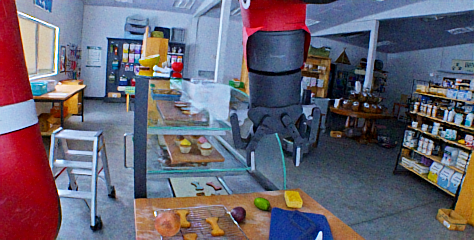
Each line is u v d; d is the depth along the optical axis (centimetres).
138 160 100.2
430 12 573.5
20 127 27.8
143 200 100.1
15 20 27.7
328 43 1126.6
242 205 106.1
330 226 94.7
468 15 630.0
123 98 843.7
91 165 212.6
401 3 633.0
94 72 837.2
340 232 90.8
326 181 376.7
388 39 1002.6
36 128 30.7
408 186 374.5
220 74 622.6
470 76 875.4
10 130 26.6
